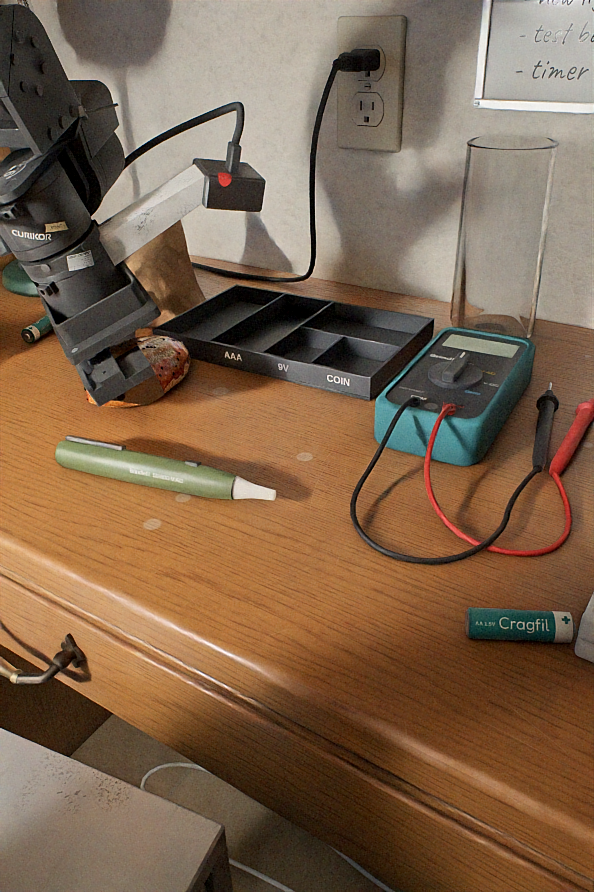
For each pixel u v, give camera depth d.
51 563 0.408
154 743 1.182
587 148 0.612
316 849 1.028
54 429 0.532
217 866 0.383
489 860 0.310
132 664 0.411
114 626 0.413
